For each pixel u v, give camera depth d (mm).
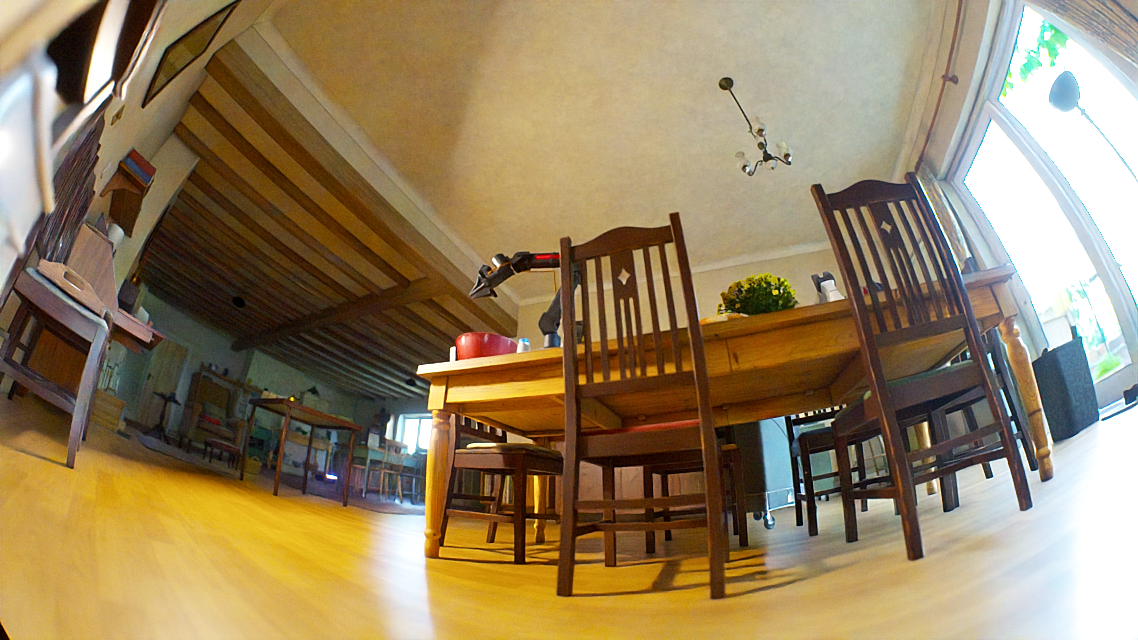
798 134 2810
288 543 741
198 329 5150
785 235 4071
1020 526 341
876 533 888
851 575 568
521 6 1936
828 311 975
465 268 4204
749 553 1114
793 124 2723
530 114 2745
